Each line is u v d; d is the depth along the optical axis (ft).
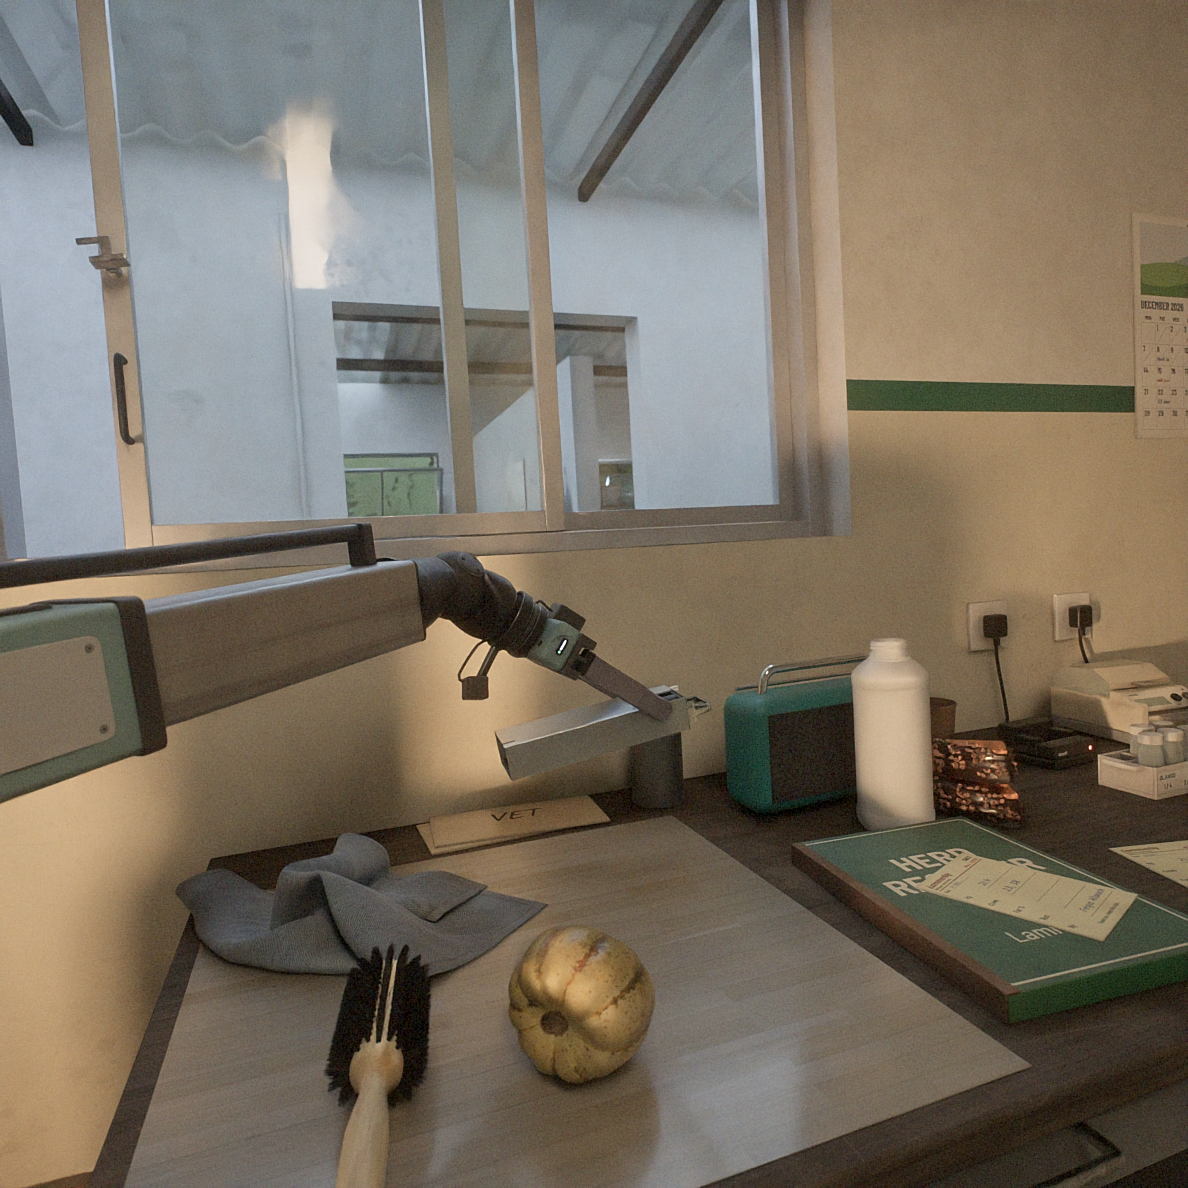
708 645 3.841
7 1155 2.916
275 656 1.832
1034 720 3.854
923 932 2.051
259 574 3.145
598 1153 1.451
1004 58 4.351
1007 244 4.401
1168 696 3.922
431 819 3.352
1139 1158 1.835
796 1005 1.879
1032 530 4.531
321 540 2.110
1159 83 4.764
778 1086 1.602
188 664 1.627
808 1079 1.618
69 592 2.926
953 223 4.268
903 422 4.197
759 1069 1.657
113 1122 1.618
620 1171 1.406
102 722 1.433
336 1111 1.605
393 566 2.225
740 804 3.371
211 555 1.802
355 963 2.134
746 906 2.409
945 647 4.342
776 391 4.340
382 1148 1.332
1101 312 4.661
